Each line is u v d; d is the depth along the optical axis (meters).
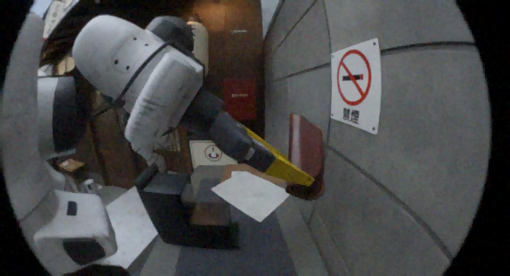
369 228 0.160
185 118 0.147
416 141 0.100
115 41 0.090
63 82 0.075
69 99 0.082
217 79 1.415
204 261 0.290
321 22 0.298
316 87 0.391
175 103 0.098
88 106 1.456
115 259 0.293
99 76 0.095
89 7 0.639
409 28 0.076
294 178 0.167
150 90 0.075
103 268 0.050
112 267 0.060
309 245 0.327
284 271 0.256
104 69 0.093
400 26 0.090
